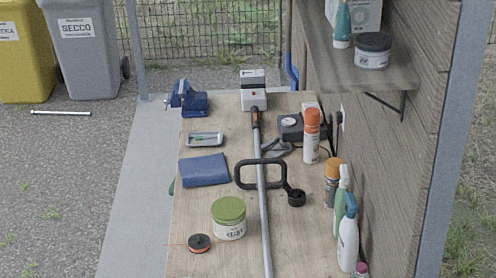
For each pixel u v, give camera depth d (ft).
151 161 12.824
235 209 6.586
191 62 16.937
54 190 12.074
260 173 7.568
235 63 16.634
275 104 9.206
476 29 3.625
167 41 18.022
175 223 6.928
